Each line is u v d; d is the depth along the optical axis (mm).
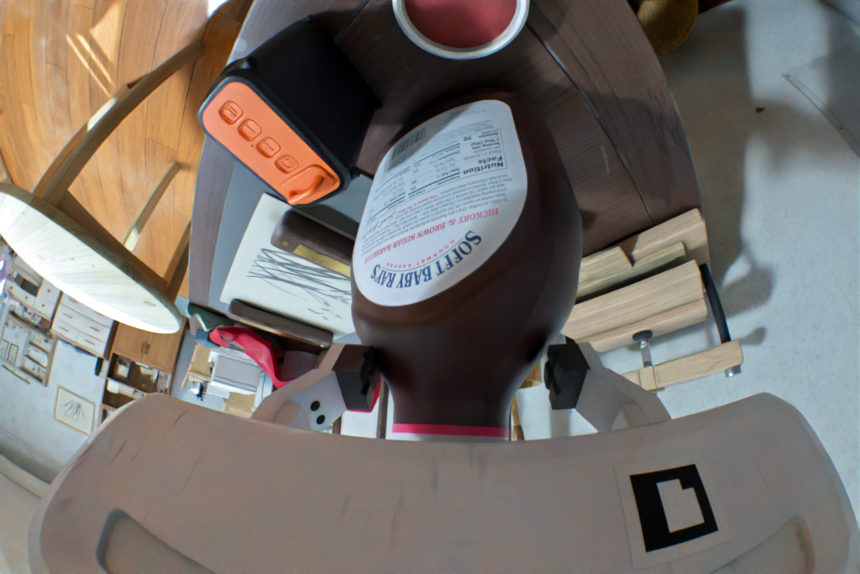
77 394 1669
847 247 143
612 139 180
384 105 171
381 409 663
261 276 367
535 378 346
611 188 222
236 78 79
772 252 257
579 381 86
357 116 140
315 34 113
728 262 316
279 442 53
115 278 421
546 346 102
